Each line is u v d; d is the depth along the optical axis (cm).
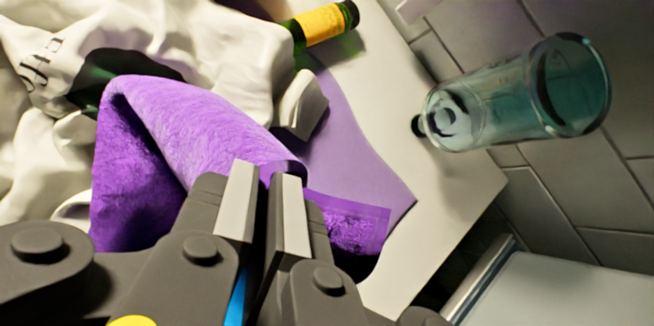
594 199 40.3
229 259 5.6
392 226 41.4
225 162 12.5
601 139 34.7
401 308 41.3
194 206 7.4
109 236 24.1
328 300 5.6
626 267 44.0
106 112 23.4
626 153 33.9
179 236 5.6
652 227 37.4
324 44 40.1
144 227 26.0
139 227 25.7
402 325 5.7
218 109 15.8
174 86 20.0
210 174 8.8
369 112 41.5
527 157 43.3
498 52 36.3
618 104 31.3
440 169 44.3
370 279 40.2
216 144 13.4
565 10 29.2
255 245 9.0
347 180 39.9
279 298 6.0
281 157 12.0
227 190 7.6
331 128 39.6
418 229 42.7
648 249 39.7
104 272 5.1
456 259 79.2
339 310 5.5
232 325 24.6
